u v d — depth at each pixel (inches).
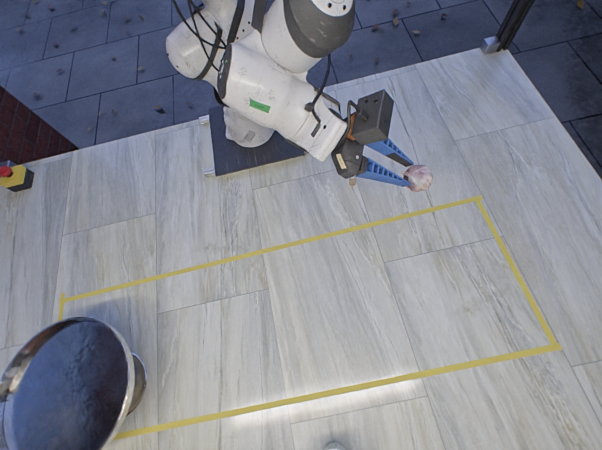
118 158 42.65
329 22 14.12
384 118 16.98
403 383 27.67
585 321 27.65
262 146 38.82
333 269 32.56
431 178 22.69
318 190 36.48
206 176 39.22
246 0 26.37
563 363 26.66
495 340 28.02
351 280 31.86
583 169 33.14
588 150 65.68
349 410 27.42
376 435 26.45
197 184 39.16
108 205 39.75
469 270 30.68
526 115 36.66
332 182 36.65
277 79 16.29
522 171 33.98
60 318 34.53
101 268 36.32
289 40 15.37
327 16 13.92
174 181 39.83
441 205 33.70
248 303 32.36
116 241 37.48
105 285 35.39
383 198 34.96
